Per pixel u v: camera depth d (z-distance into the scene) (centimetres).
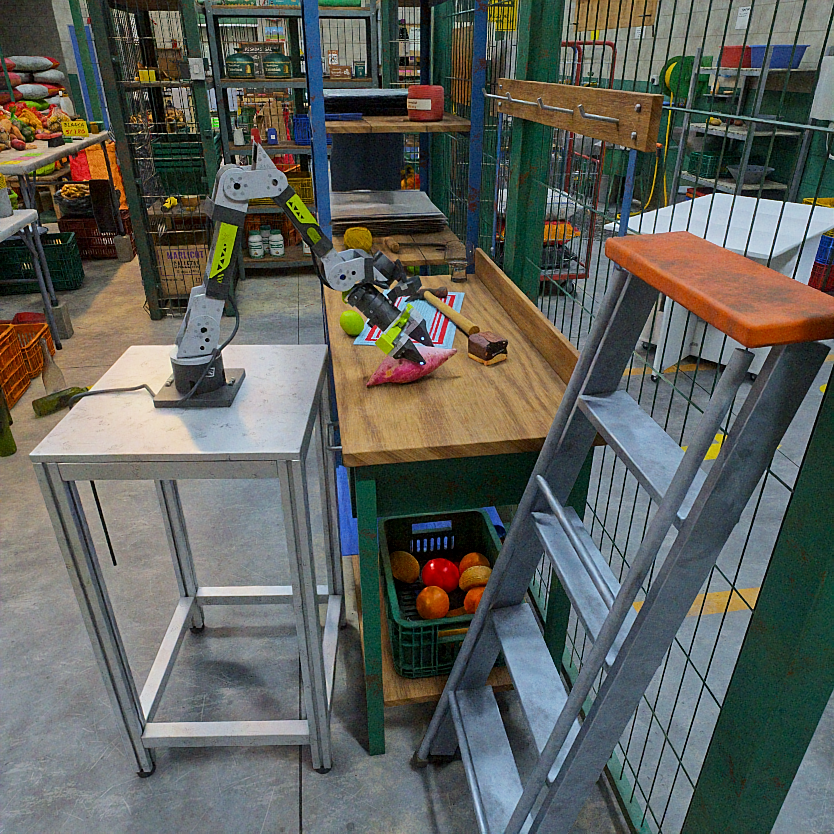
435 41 257.8
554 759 96.2
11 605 196.4
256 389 130.0
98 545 220.5
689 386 328.2
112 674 134.4
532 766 152.2
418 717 163.4
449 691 138.1
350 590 202.3
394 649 150.9
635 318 103.2
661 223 312.1
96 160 610.6
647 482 87.4
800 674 80.3
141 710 143.7
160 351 146.6
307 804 144.4
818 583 73.6
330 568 176.8
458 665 134.8
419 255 208.7
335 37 977.1
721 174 542.2
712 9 595.0
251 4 406.8
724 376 72.2
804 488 74.6
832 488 70.4
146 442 112.1
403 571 172.5
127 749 144.6
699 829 102.9
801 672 80.1
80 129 445.6
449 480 127.0
